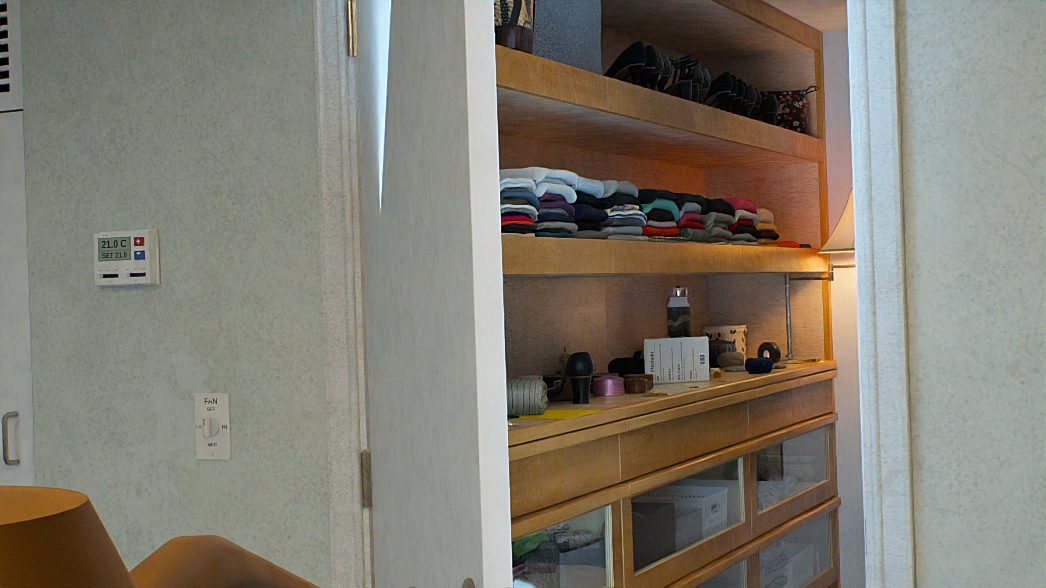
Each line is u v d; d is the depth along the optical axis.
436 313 1.970
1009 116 2.109
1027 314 2.103
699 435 4.152
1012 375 2.113
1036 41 2.092
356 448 2.556
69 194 2.823
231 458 2.676
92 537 0.140
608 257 3.609
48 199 2.845
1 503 0.139
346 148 2.555
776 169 5.505
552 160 4.407
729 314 5.589
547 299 4.349
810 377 5.102
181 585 0.217
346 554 2.565
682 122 4.102
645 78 4.103
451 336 1.884
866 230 2.185
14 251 2.886
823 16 5.141
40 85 2.849
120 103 2.769
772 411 4.773
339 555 2.569
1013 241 2.109
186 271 2.712
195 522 2.712
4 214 2.895
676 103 4.064
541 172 3.374
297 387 2.615
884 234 2.173
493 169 1.764
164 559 0.224
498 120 3.780
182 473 2.722
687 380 4.444
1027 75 2.098
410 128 2.104
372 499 2.544
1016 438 2.112
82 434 2.819
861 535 5.429
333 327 2.567
